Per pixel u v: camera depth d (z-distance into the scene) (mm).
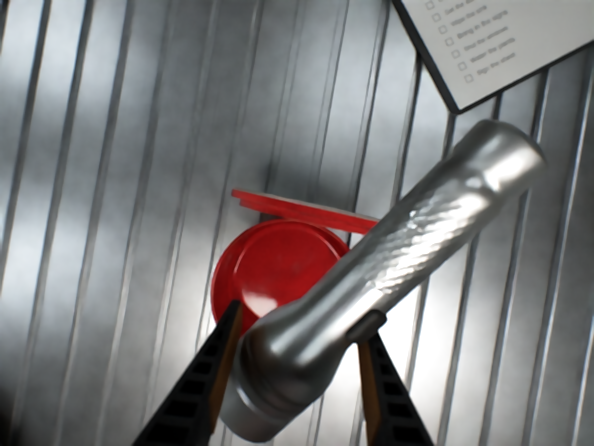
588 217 379
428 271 128
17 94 383
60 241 382
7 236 388
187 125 382
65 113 383
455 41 376
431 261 126
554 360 378
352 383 379
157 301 381
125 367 381
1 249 383
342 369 380
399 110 381
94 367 381
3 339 382
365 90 381
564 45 375
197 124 394
